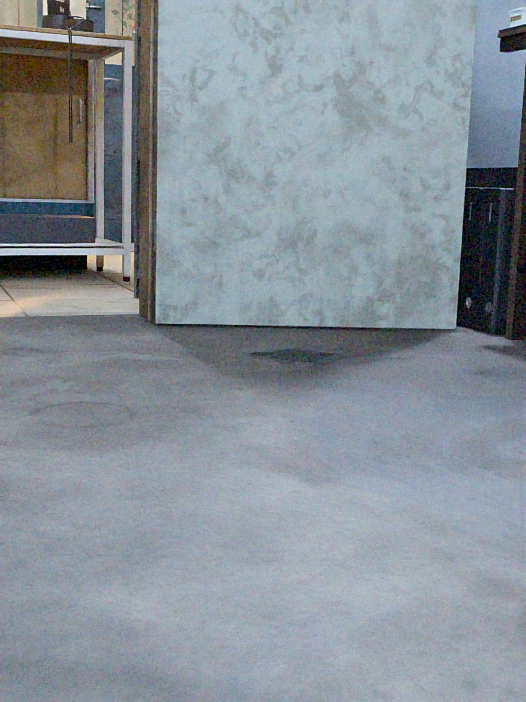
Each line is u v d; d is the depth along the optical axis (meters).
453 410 1.698
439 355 2.265
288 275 2.602
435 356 2.249
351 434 1.511
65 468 1.289
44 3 5.585
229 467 1.315
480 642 0.824
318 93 2.521
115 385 1.825
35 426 1.504
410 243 2.609
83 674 0.752
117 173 5.912
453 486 1.259
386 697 0.731
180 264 2.577
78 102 4.038
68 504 1.146
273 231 2.578
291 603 0.891
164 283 2.583
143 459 1.341
